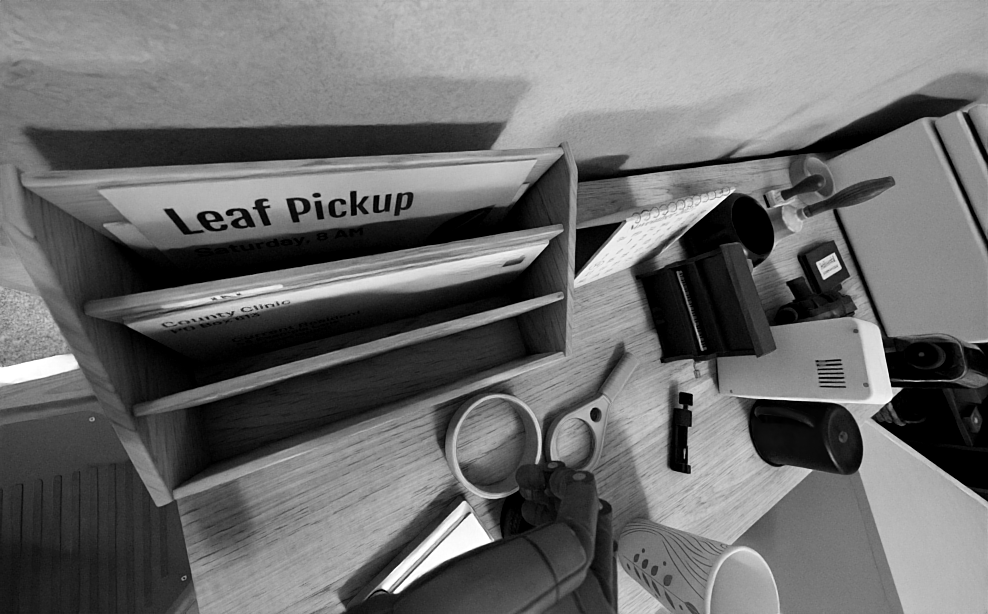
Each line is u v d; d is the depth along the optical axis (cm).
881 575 51.4
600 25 22.6
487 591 10.3
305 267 19.0
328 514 27.3
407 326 31.9
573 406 37.5
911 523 59.8
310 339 28.1
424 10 17.9
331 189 19.4
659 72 29.7
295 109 21.5
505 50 22.1
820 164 66.1
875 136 82.7
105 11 13.9
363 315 27.2
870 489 58.2
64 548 58.0
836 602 53.8
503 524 31.7
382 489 29.1
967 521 71.2
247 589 24.6
